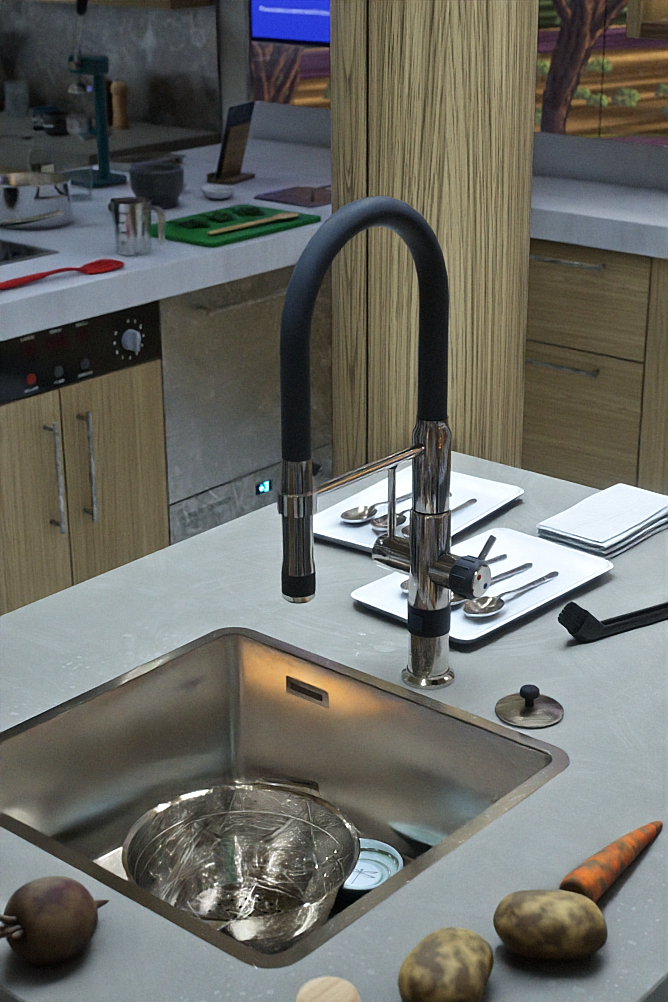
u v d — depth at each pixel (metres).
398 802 1.777
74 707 1.711
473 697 1.726
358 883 1.732
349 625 1.894
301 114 5.148
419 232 1.552
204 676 1.862
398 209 1.518
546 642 1.849
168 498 3.824
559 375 4.283
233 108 4.446
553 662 1.802
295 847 1.709
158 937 1.339
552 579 2.000
